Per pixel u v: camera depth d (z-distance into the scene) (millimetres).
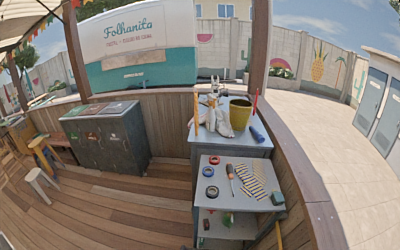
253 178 695
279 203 548
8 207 1388
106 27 2677
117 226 1406
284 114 3335
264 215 882
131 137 1618
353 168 1662
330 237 315
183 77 3432
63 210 1516
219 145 830
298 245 439
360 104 2468
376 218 837
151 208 1587
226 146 844
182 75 3403
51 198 1651
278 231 601
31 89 4721
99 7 5256
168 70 3358
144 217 1498
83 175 2023
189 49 2985
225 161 815
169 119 1852
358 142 2237
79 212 1516
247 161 802
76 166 2192
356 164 1717
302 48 4326
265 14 908
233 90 1561
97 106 1651
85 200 1663
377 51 1062
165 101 1707
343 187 1437
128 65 3315
